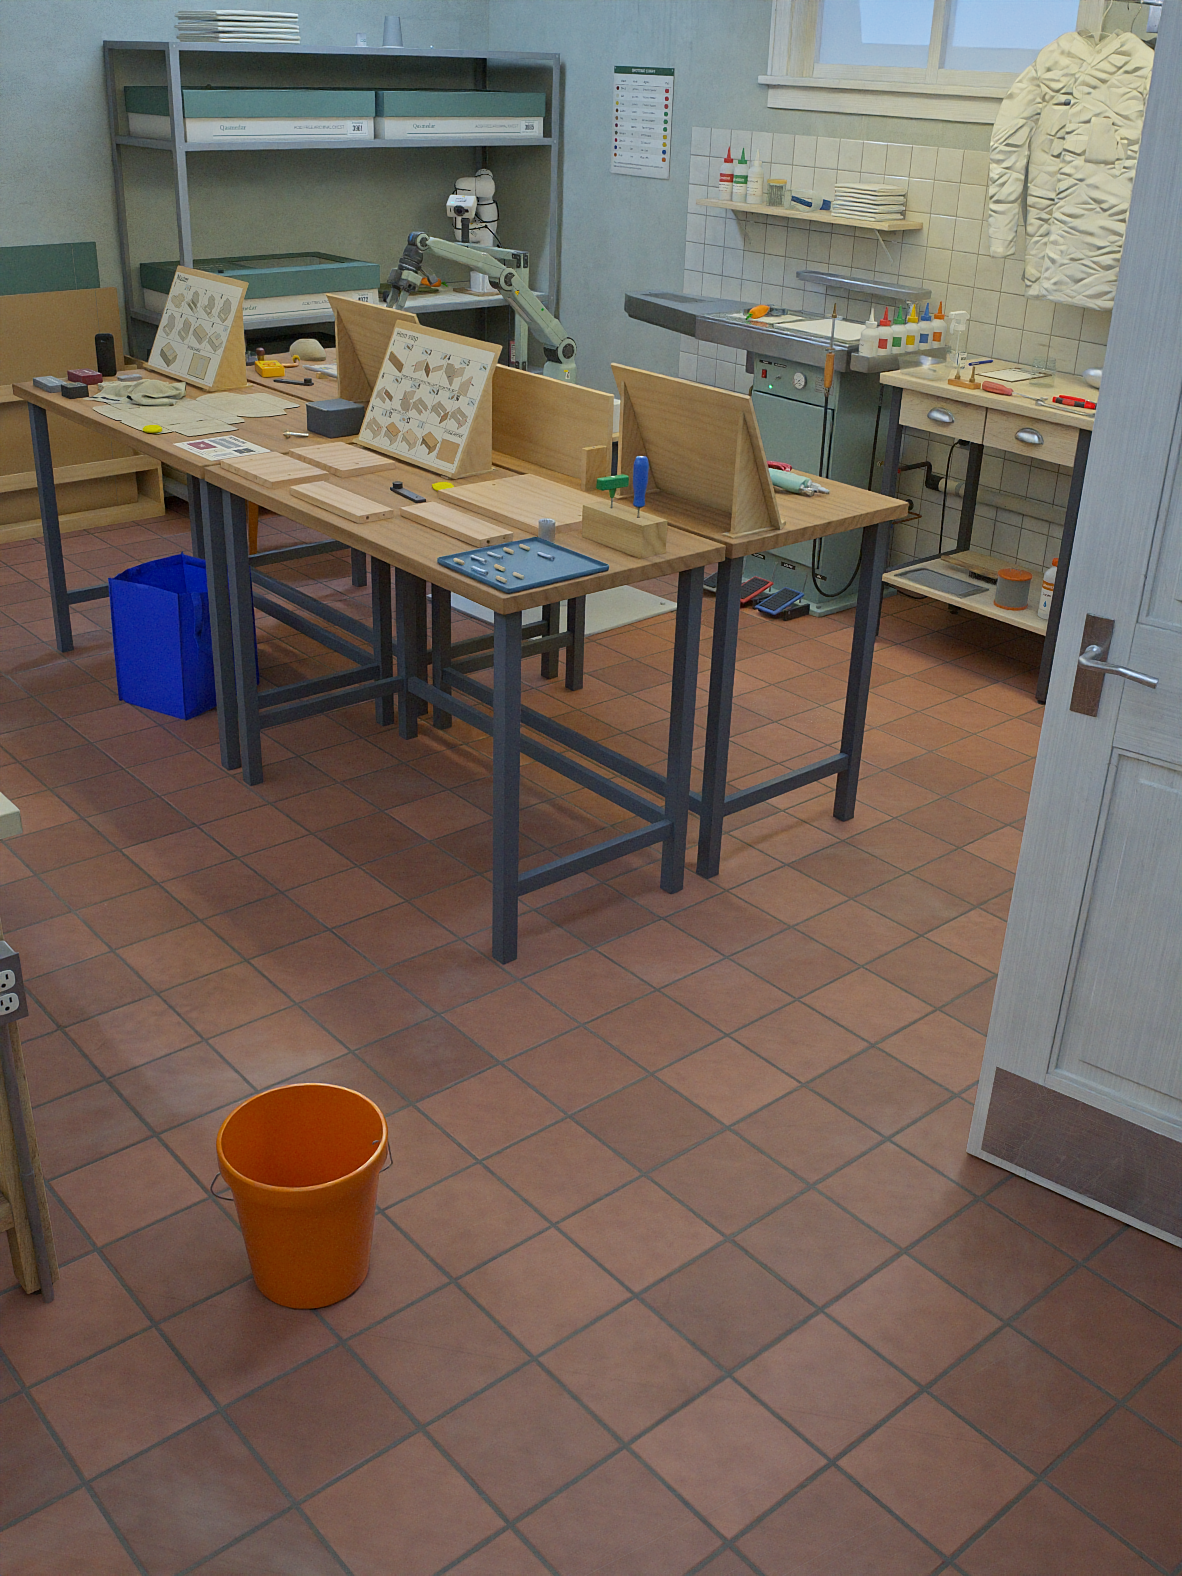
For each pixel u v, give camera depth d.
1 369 5.723
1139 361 2.119
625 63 6.193
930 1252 2.541
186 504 6.440
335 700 4.132
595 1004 3.173
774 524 3.369
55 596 4.777
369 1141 2.433
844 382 5.140
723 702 3.473
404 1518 2.043
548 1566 1.985
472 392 3.647
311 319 6.081
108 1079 2.888
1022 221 5.013
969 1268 2.509
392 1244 2.517
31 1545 1.980
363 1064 2.960
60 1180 2.626
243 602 3.825
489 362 3.618
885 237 5.445
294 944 3.342
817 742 4.421
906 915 3.545
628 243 6.456
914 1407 2.243
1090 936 2.479
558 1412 2.215
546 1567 1.984
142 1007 3.105
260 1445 2.142
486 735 4.386
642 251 6.405
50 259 5.829
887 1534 2.044
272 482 3.526
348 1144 2.472
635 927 3.457
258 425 4.113
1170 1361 2.337
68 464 6.019
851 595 5.570
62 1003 3.107
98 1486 2.068
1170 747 2.278
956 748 4.416
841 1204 2.642
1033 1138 2.662
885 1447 2.176
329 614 4.744
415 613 4.197
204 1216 2.560
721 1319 2.391
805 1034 3.101
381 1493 2.077
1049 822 2.443
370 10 6.371
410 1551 1.997
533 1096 2.888
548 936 3.409
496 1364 2.293
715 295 6.148
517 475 3.718
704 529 3.351
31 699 4.513
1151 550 2.202
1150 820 2.343
